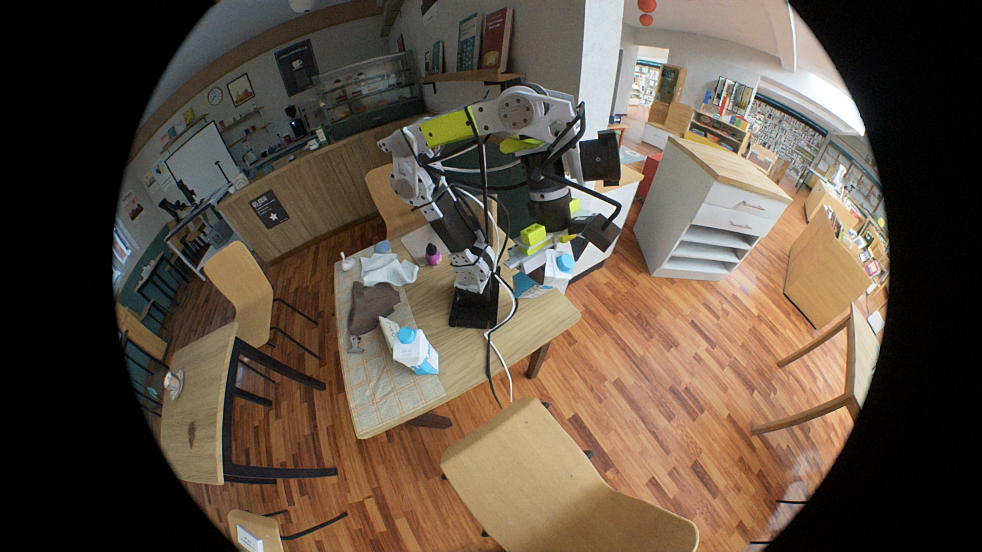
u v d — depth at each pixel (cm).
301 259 186.4
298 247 190.3
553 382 109.8
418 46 135.0
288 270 176.5
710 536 35.6
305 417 90.8
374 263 70.5
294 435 81.9
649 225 160.0
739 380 90.2
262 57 146.9
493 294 61.6
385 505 65.7
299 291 157.7
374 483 72.7
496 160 104.6
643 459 76.1
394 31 184.5
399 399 43.5
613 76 47.8
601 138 23.4
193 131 129.8
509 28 51.7
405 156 30.4
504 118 22.6
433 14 88.2
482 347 52.4
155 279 116.1
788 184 332.3
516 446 57.2
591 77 45.7
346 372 47.1
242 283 90.3
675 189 122.2
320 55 200.6
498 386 110.1
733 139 225.4
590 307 140.0
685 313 129.3
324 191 174.0
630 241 181.0
